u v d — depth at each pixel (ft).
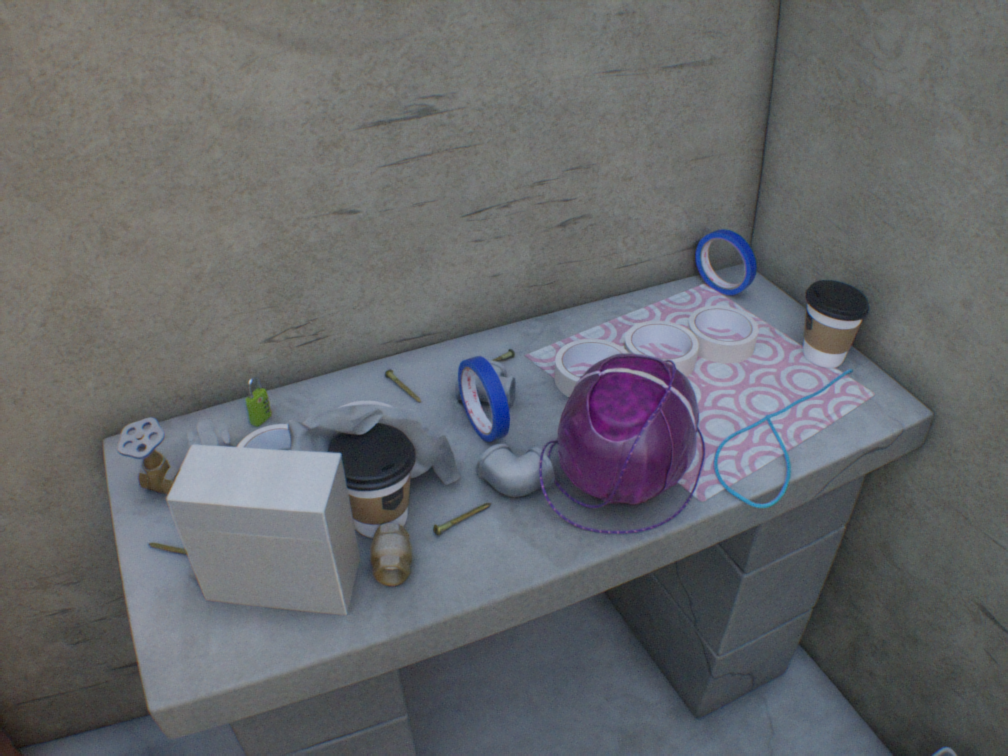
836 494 3.610
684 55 3.487
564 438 2.846
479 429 3.277
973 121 2.752
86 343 3.035
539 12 3.093
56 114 2.495
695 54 3.507
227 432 3.106
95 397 3.181
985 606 3.311
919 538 3.662
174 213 2.923
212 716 2.417
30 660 3.766
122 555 2.780
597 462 2.763
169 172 2.825
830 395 3.477
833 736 4.290
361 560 2.801
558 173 3.577
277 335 3.426
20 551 3.395
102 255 2.874
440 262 3.579
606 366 2.922
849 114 3.366
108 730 4.288
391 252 3.446
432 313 3.712
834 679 4.543
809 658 4.741
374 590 2.700
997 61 2.539
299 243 3.235
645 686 4.652
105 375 3.151
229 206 3.012
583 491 2.934
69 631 3.782
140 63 2.543
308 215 3.184
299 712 2.806
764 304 4.049
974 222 2.913
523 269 3.792
